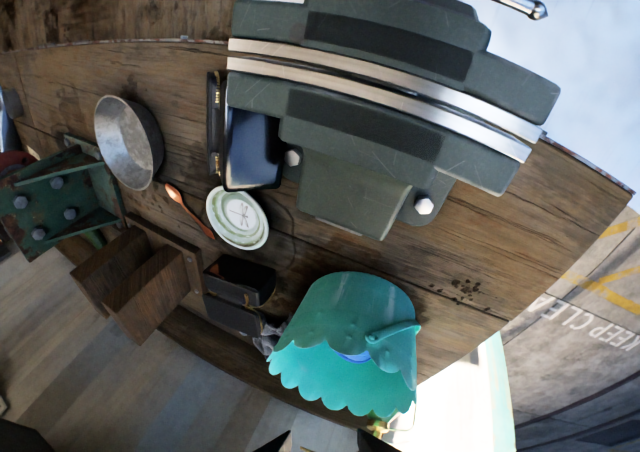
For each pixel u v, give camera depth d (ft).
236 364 1.758
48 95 1.196
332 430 1.641
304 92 0.329
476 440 1.530
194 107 0.871
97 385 1.479
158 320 1.337
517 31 0.615
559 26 0.535
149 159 1.125
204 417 1.548
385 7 0.231
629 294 2.777
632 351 3.209
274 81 0.335
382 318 0.823
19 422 0.990
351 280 0.985
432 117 0.286
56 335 1.628
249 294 1.084
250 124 0.637
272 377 1.734
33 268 2.044
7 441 0.656
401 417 1.684
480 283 0.835
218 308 1.177
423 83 0.267
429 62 0.250
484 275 0.811
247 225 1.080
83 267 1.114
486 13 0.628
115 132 1.077
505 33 0.638
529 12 0.292
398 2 0.223
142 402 1.429
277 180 0.792
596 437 5.387
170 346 1.844
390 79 0.279
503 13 0.602
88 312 1.844
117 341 1.781
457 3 0.285
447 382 2.061
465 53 0.228
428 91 0.270
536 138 0.242
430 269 0.891
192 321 1.954
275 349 0.861
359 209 0.599
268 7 0.273
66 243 2.208
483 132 0.269
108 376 1.562
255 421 1.540
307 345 0.743
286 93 0.339
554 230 0.618
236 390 1.768
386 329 0.774
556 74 0.629
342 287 0.959
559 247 0.635
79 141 1.251
